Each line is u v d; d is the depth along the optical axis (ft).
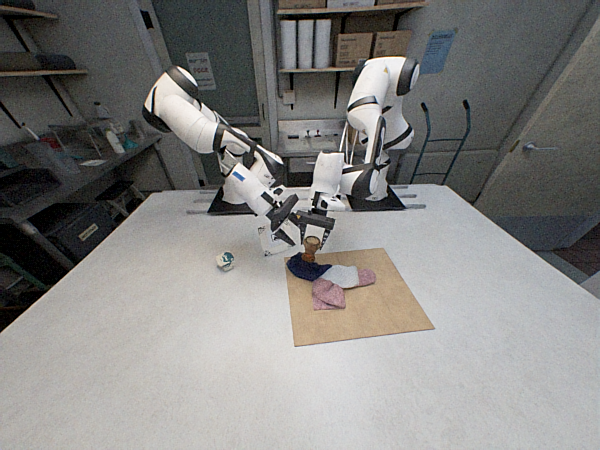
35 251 5.024
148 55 6.483
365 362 1.983
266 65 6.646
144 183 9.030
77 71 6.402
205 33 6.497
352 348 2.079
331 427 1.651
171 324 2.301
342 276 2.669
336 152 2.121
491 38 6.545
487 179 8.964
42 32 6.281
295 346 2.092
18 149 5.735
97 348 2.142
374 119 2.183
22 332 2.306
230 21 6.353
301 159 6.259
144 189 9.202
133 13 5.988
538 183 5.541
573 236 6.822
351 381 1.871
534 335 2.178
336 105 7.402
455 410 1.733
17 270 4.217
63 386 1.922
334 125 7.671
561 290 2.571
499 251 3.056
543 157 5.139
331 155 2.105
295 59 5.960
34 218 5.240
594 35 3.901
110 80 6.884
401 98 2.875
